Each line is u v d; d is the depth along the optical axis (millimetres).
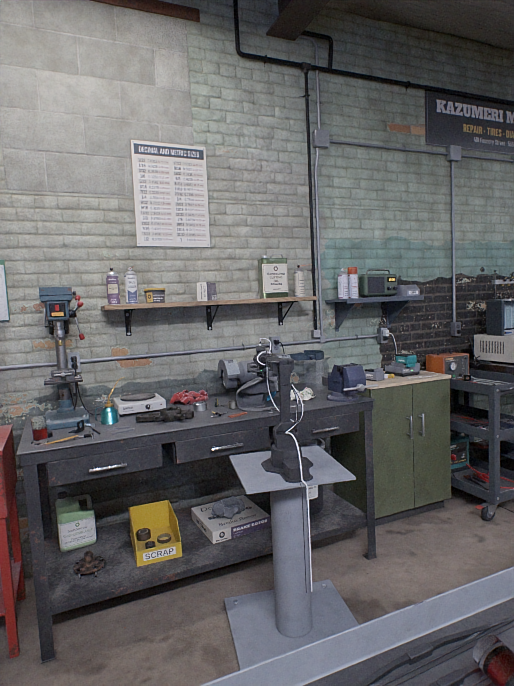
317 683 731
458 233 3544
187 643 1946
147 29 2557
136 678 1773
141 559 2154
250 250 2879
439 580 2292
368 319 3263
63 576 2100
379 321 3302
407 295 3099
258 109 2841
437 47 3352
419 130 3338
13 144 2336
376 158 3206
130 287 2449
